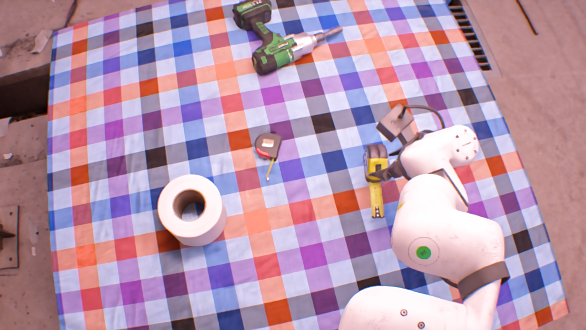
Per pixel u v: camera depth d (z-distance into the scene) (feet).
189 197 3.560
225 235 3.620
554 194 6.423
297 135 3.960
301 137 3.954
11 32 7.503
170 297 3.419
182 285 3.459
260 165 3.850
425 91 4.165
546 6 8.018
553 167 6.601
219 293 3.444
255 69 4.167
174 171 3.816
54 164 3.819
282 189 3.774
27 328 5.499
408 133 2.863
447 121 4.050
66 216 3.639
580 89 7.232
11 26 7.565
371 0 4.587
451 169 2.401
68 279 3.434
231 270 3.515
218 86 4.135
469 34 7.589
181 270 3.504
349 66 4.245
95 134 3.937
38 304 5.646
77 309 3.344
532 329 3.326
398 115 2.839
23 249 5.939
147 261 3.521
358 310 1.503
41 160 6.496
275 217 3.684
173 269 3.505
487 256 1.522
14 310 5.584
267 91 4.122
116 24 4.428
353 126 4.004
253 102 4.076
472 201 3.760
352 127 4.000
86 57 4.267
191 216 3.672
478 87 4.208
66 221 3.623
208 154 3.879
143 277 3.471
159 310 3.377
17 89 7.602
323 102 4.089
